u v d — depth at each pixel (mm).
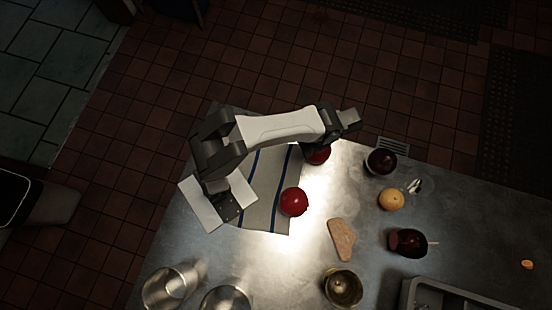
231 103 1955
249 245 834
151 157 1843
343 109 1941
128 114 1931
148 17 2166
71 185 1790
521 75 2010
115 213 1740
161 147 1862
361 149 920
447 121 1915
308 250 830
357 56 2062
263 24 2145
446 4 2191
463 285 803
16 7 2195
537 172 1806
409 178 892
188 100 1961
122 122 1914
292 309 786
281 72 2025
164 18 2162
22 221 1384
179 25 2144
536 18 2163
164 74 2021
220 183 669
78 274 1639
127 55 2071
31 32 2127
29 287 1620
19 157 1844
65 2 2208
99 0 1927
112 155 1847
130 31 2129
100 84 1998
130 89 1986
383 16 2165
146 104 1953
